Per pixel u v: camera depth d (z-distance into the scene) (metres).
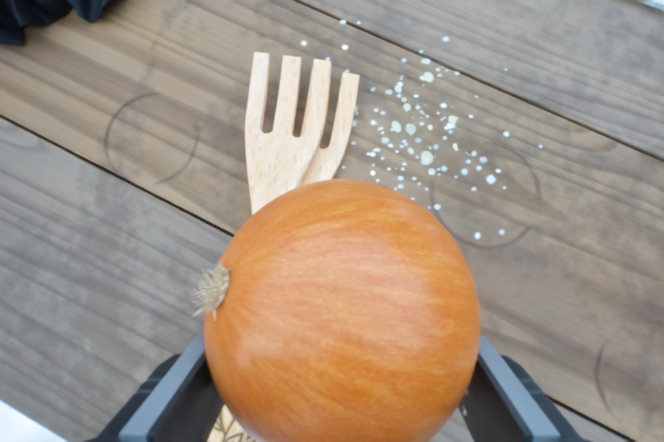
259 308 0.066
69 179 0.244
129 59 0.253
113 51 0.255
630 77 0.236
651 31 0.239
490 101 0.238
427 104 0.240
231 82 0.248
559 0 0.244
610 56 0.238
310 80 0.233
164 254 0.235
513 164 0.232
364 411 0.062
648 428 0.210
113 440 0.059
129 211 0.240
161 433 0.064
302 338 0.062
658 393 0.212
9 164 0.248
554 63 0.239
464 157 0.234
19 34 0.255
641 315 0.218
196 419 0.080
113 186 0.242
